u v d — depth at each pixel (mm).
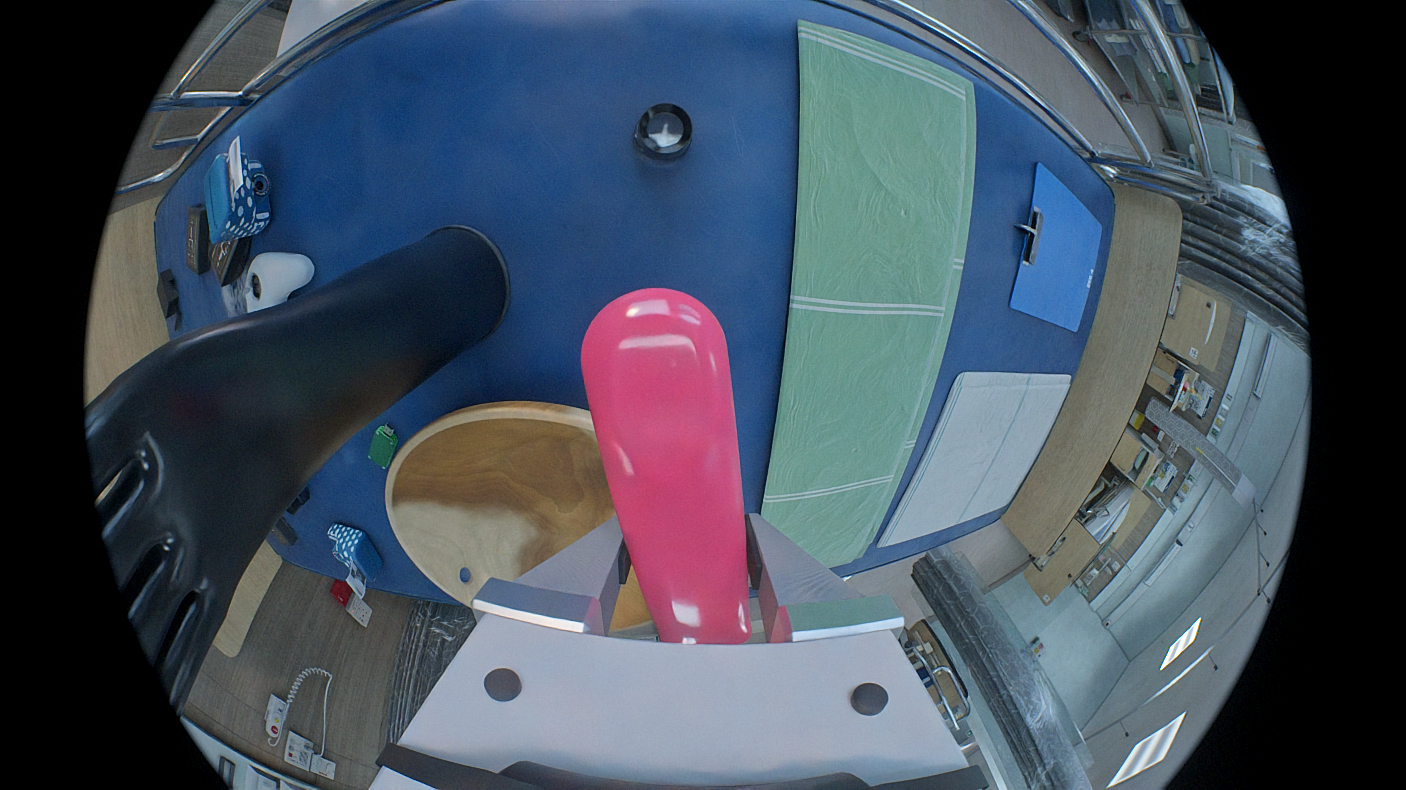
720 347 83
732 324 346
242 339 56
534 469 368
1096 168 347
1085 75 140
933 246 325
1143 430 2183
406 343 161
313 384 94
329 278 240
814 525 504
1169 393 1746
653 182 274
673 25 208
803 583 83
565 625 61
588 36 203
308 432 92
